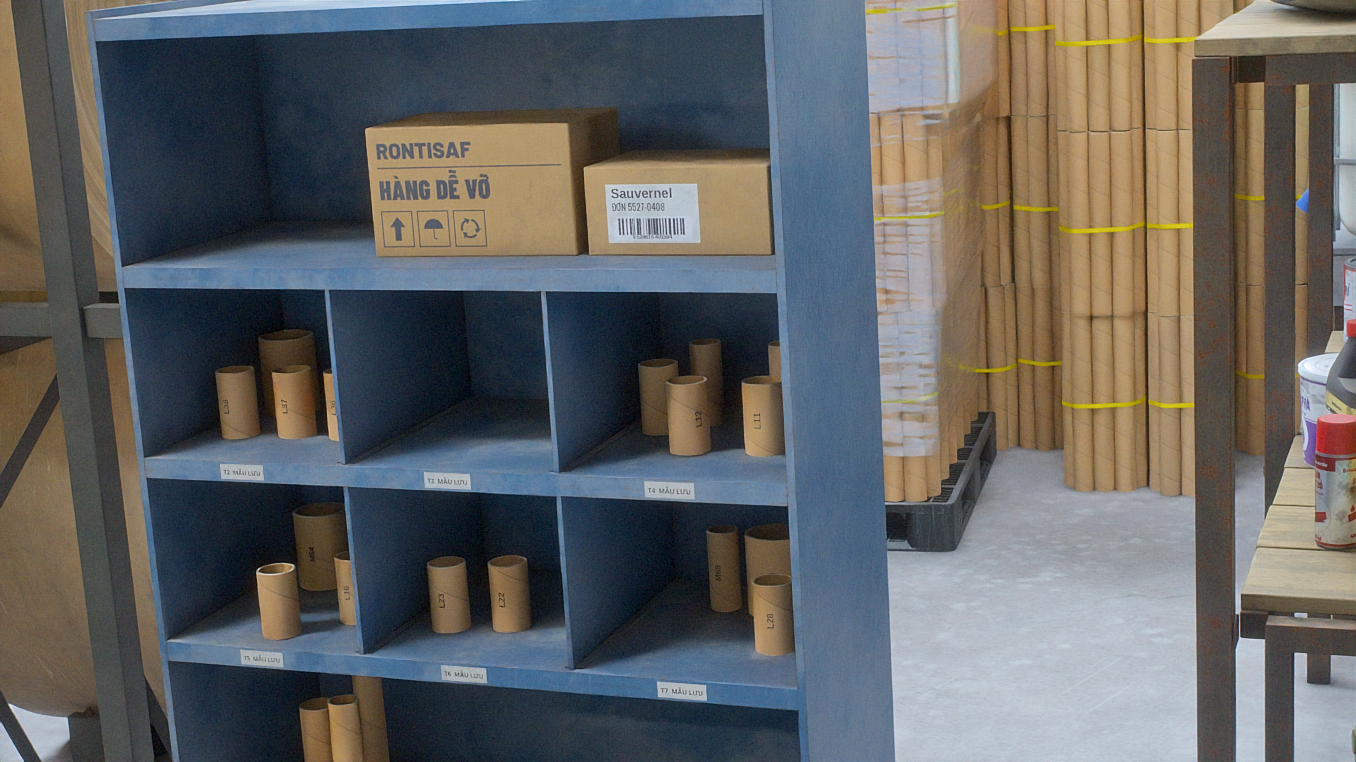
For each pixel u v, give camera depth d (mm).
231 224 3329
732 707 3348
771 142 2684
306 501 3539
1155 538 6102
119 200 3057
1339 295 4946
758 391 2902
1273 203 3815
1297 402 6824
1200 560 3027
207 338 3274
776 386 2906
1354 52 2811
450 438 3129
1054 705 4920
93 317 3522
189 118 3216
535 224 2928
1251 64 2901
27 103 3462
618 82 3182
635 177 2867
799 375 2781
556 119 2936
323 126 3372
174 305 3190
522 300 3318
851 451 3015
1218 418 2973
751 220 2823
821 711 2905
